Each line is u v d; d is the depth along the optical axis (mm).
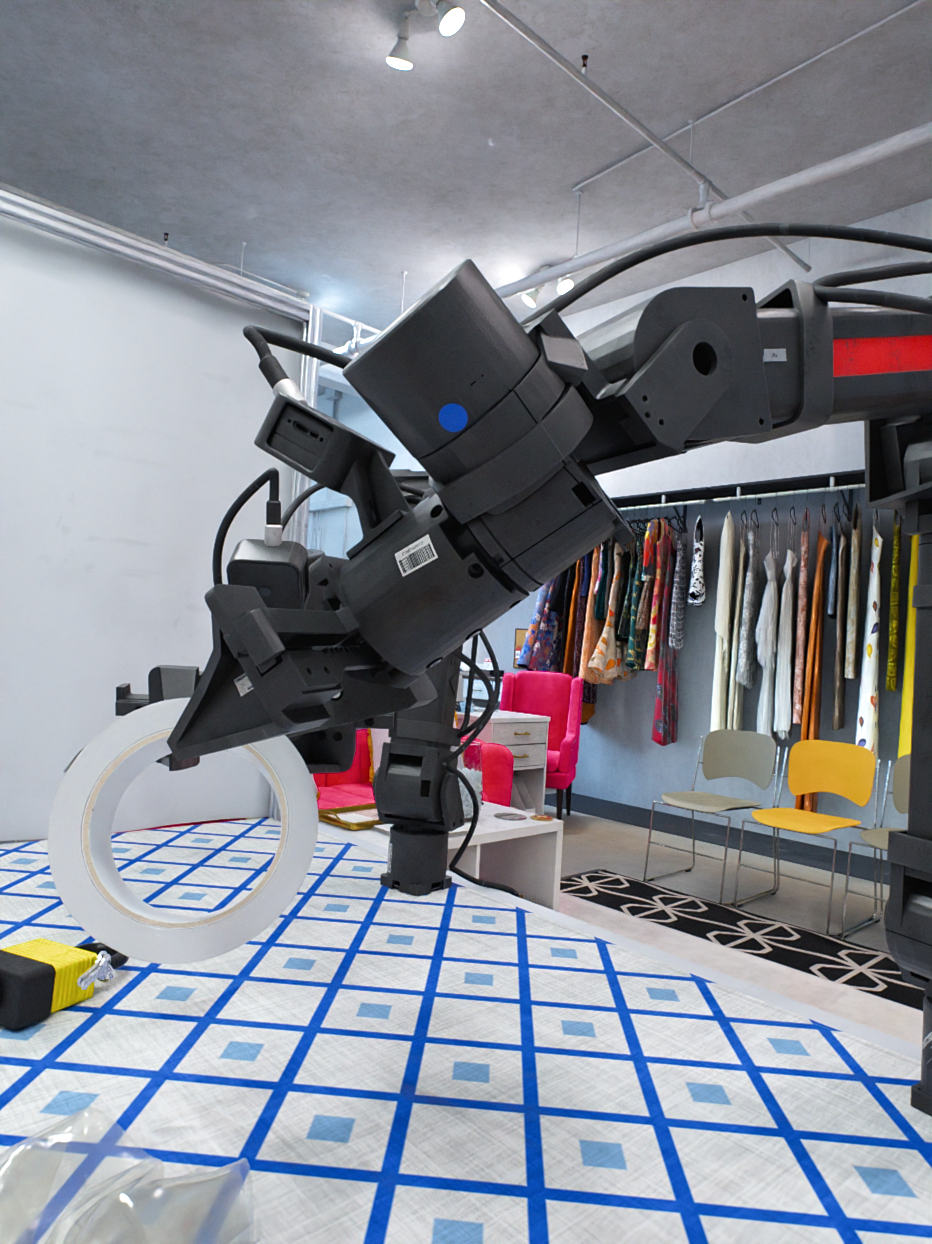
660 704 5705
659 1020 562
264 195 5636
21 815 928
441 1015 549
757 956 3257
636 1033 540
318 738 499
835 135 4640
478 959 653
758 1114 451
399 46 3929
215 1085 447
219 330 1082
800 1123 445
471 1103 445
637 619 5942
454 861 871
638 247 4984
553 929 735
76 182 5616
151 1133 401
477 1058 494
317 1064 476
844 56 4041
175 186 5590
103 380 979
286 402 342
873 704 4723
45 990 505
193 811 1066
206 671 320
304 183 5457
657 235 4859
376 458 350
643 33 3972
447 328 274
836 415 383
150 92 4629
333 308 7477
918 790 463
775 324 351
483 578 310
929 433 475
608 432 334
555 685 6011
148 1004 539
